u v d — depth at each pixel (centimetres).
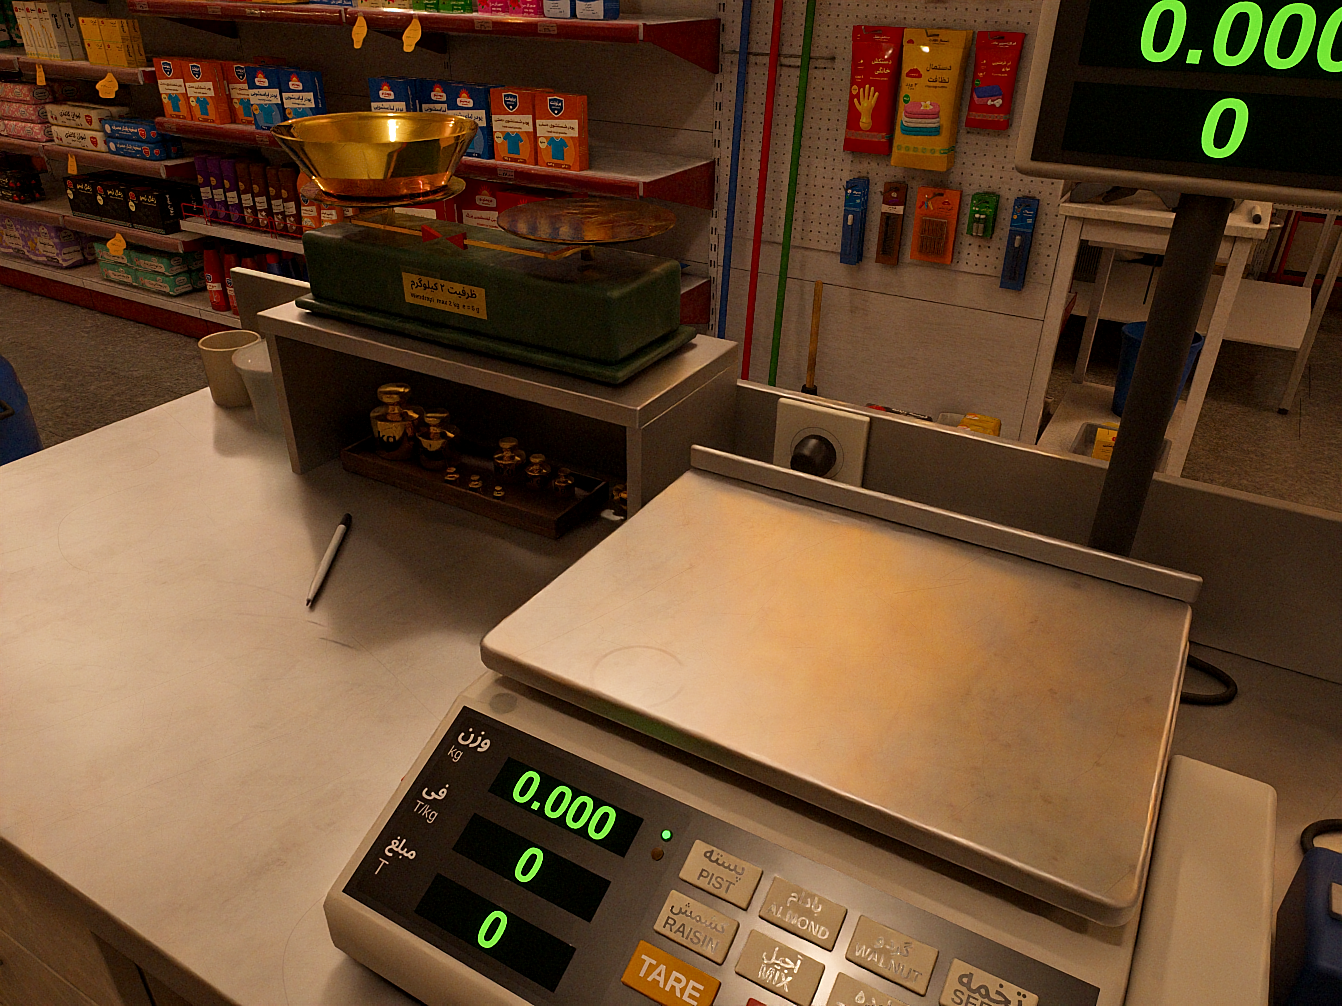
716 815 48.1
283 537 88.6
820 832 47.0
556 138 263.8
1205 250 51.9
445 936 47.1
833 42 252.4
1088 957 41.3
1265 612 72.8
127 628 76.4
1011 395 268.7
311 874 56.3
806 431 85.1
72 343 379.2
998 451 78.0
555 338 77.9
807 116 264.0
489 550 87.1
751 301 283.0
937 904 43.5
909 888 44.2
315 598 80.3
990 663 53.7
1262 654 74.2
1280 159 47.8
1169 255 53.1
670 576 60.8
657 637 55.3
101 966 64.8
